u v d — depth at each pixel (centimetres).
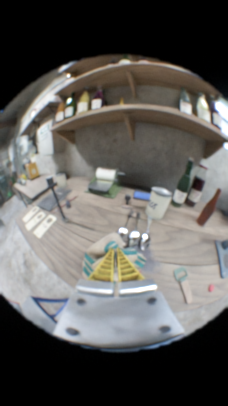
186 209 42.4
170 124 29.7
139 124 40.0
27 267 56.1
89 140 55.2
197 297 8.5
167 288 14.6
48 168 87.4
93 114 25.9
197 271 16.2
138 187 58.7
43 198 46.0
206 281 11.7
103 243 17.6
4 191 153.6
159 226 33.4
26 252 73.4
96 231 30.9
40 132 45.1
